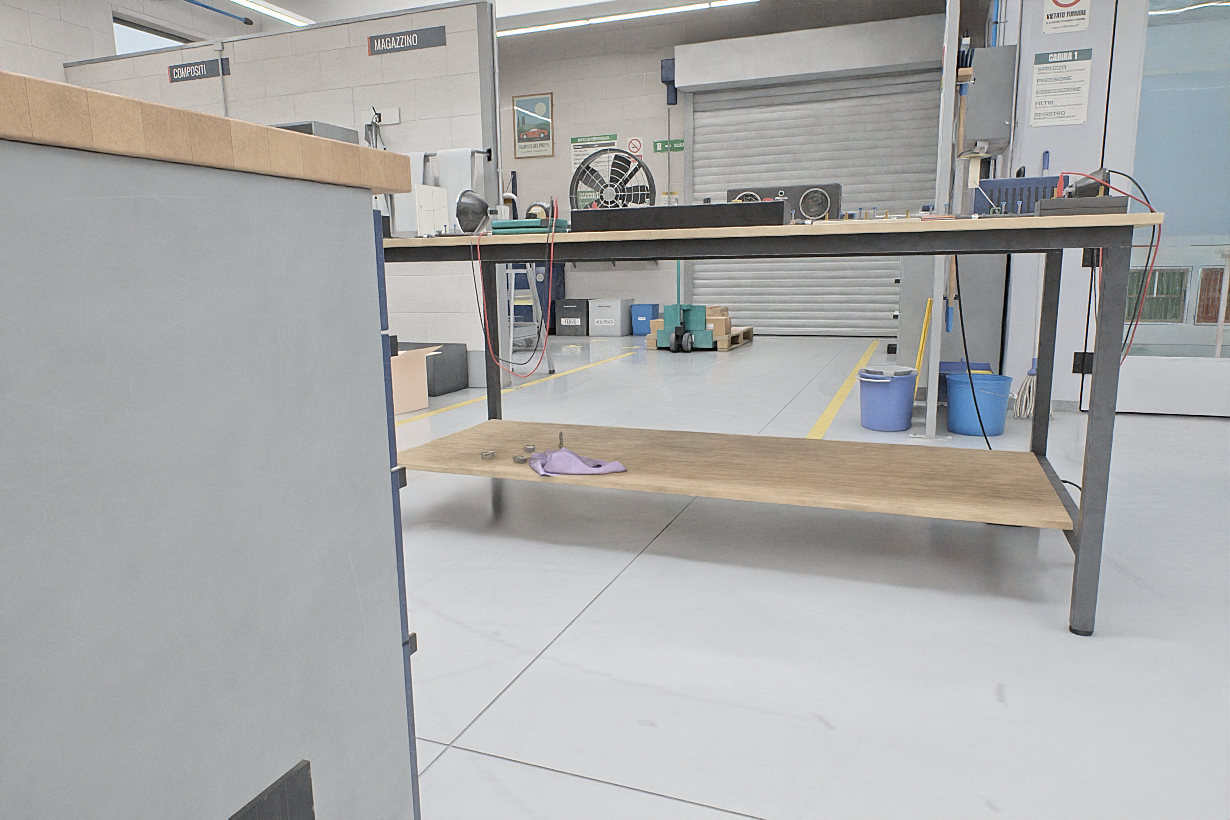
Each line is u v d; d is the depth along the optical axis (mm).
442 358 5019
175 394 622
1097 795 1162
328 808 814
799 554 2153
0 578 509
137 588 600
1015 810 1133
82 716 565
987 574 1994
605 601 1868
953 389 3625
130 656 597
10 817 522
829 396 4750
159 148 588
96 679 573
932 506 1839
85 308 552
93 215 554
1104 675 1499
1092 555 1625
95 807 577
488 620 1776
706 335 7359
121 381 580
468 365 5336
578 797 1176
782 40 8136
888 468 2188
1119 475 2896
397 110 5179
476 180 5079
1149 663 1541
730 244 1785
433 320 5376
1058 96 3924
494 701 1445
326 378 779
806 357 6799
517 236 1941
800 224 1878
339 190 783
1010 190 2110
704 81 8489
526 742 1315
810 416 4127
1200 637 1643
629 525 2419
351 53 5253
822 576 1998
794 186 2237
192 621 648
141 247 589
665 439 2604
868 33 7836
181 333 624
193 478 642
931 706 1403
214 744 675
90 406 559
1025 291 4125
